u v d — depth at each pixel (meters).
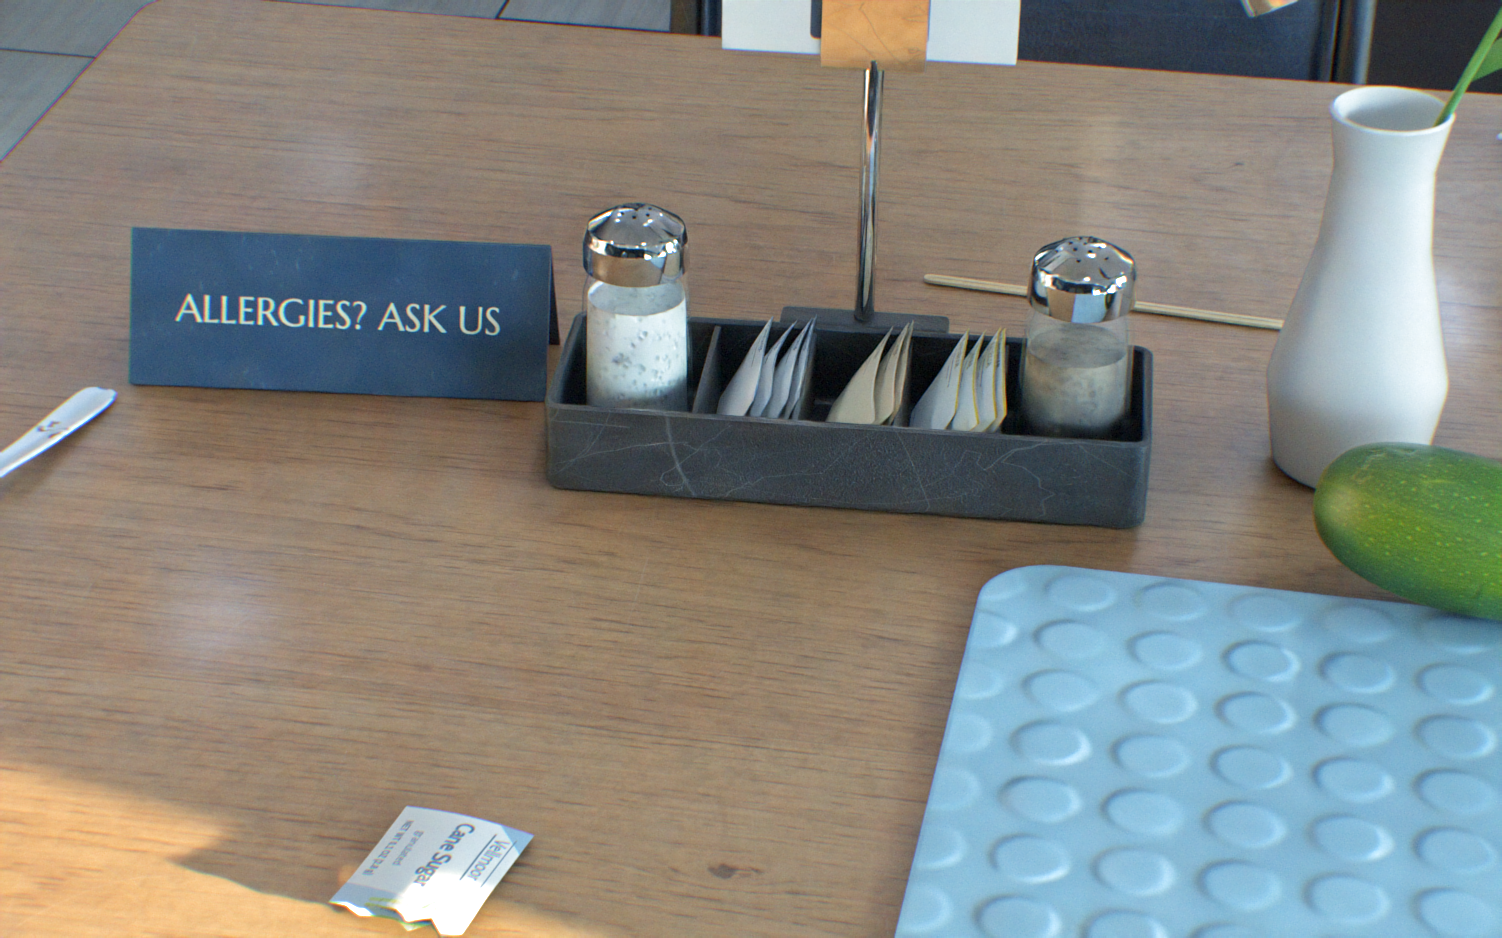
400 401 1.150
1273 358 1.101
